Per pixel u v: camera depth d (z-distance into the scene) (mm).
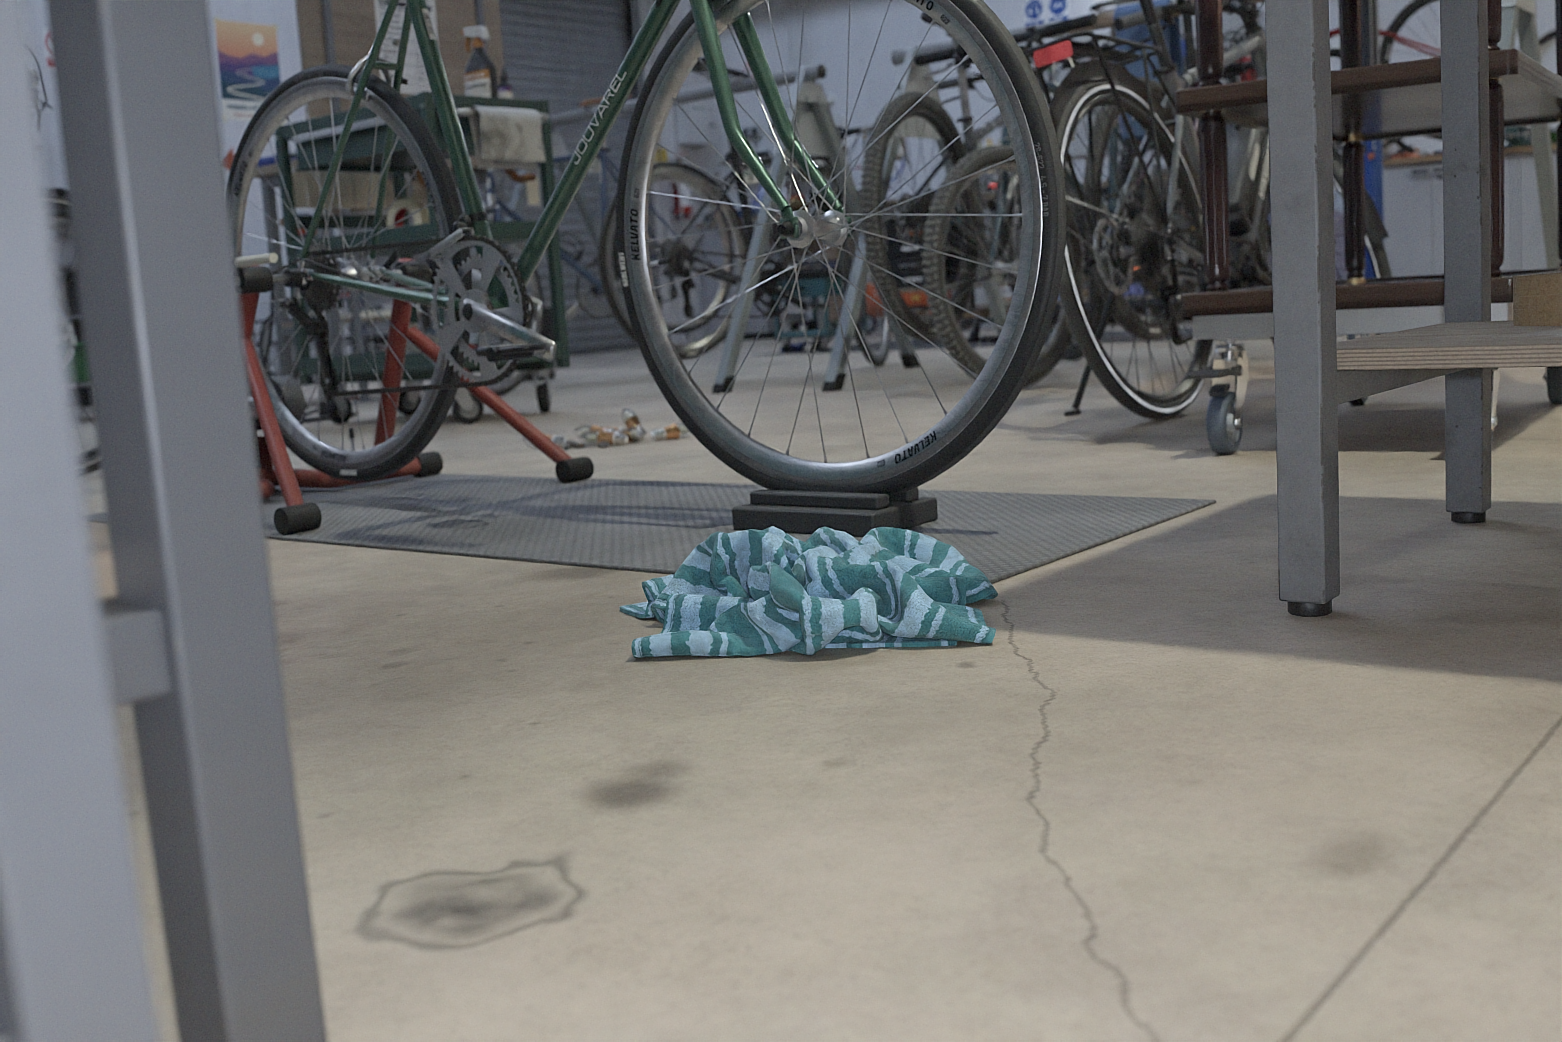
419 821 882
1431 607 1250
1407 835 757
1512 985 592
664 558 1722
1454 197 1584
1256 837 770
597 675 1210
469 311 2159
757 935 693
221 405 514
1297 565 1243
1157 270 3007
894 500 1847
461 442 3610
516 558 1803
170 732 517
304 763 1015
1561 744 879
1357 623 1212
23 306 305
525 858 811
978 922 691
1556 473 1953
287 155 4466
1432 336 1336
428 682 1223
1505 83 2228
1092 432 2865
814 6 11018
